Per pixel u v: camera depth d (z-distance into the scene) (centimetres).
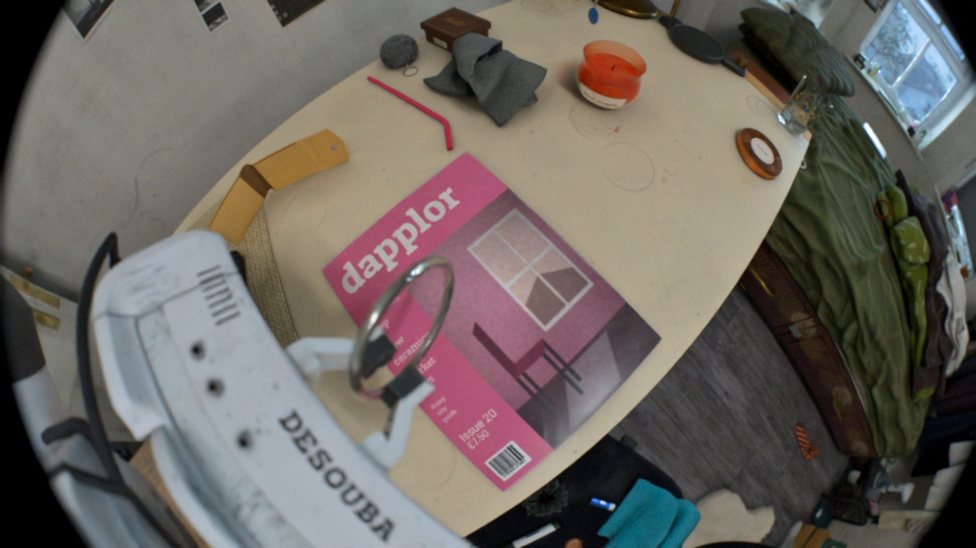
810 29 61.8
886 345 42.8
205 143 41.1
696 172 35.9
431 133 38.0
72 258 20.0
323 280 31.9
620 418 27.0
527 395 27.5
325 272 31.6
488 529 42.9
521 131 37.8
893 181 64.7
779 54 65.9
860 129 68.5
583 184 35.2
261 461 6.5
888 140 81.0
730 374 95.3
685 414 91.8
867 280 50.4
